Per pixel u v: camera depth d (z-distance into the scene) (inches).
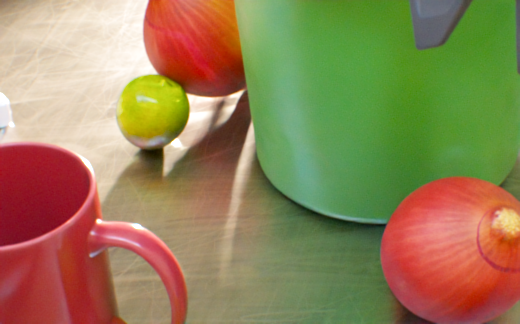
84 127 33.61
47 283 24.66
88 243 25.02
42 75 35.60
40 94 34.90
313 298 28.17
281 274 28.82
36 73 35.70
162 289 28.72
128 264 29.43
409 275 25.84
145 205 31.00
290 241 29.65
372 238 29.53
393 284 26.43
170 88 31.90
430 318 26.36
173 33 31.82
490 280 25.40
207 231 30.11
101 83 35.11
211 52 31.87
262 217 30.36
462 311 25.80
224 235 29.96
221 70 32.18
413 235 25.71
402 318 27.52
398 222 26.14
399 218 26.19
